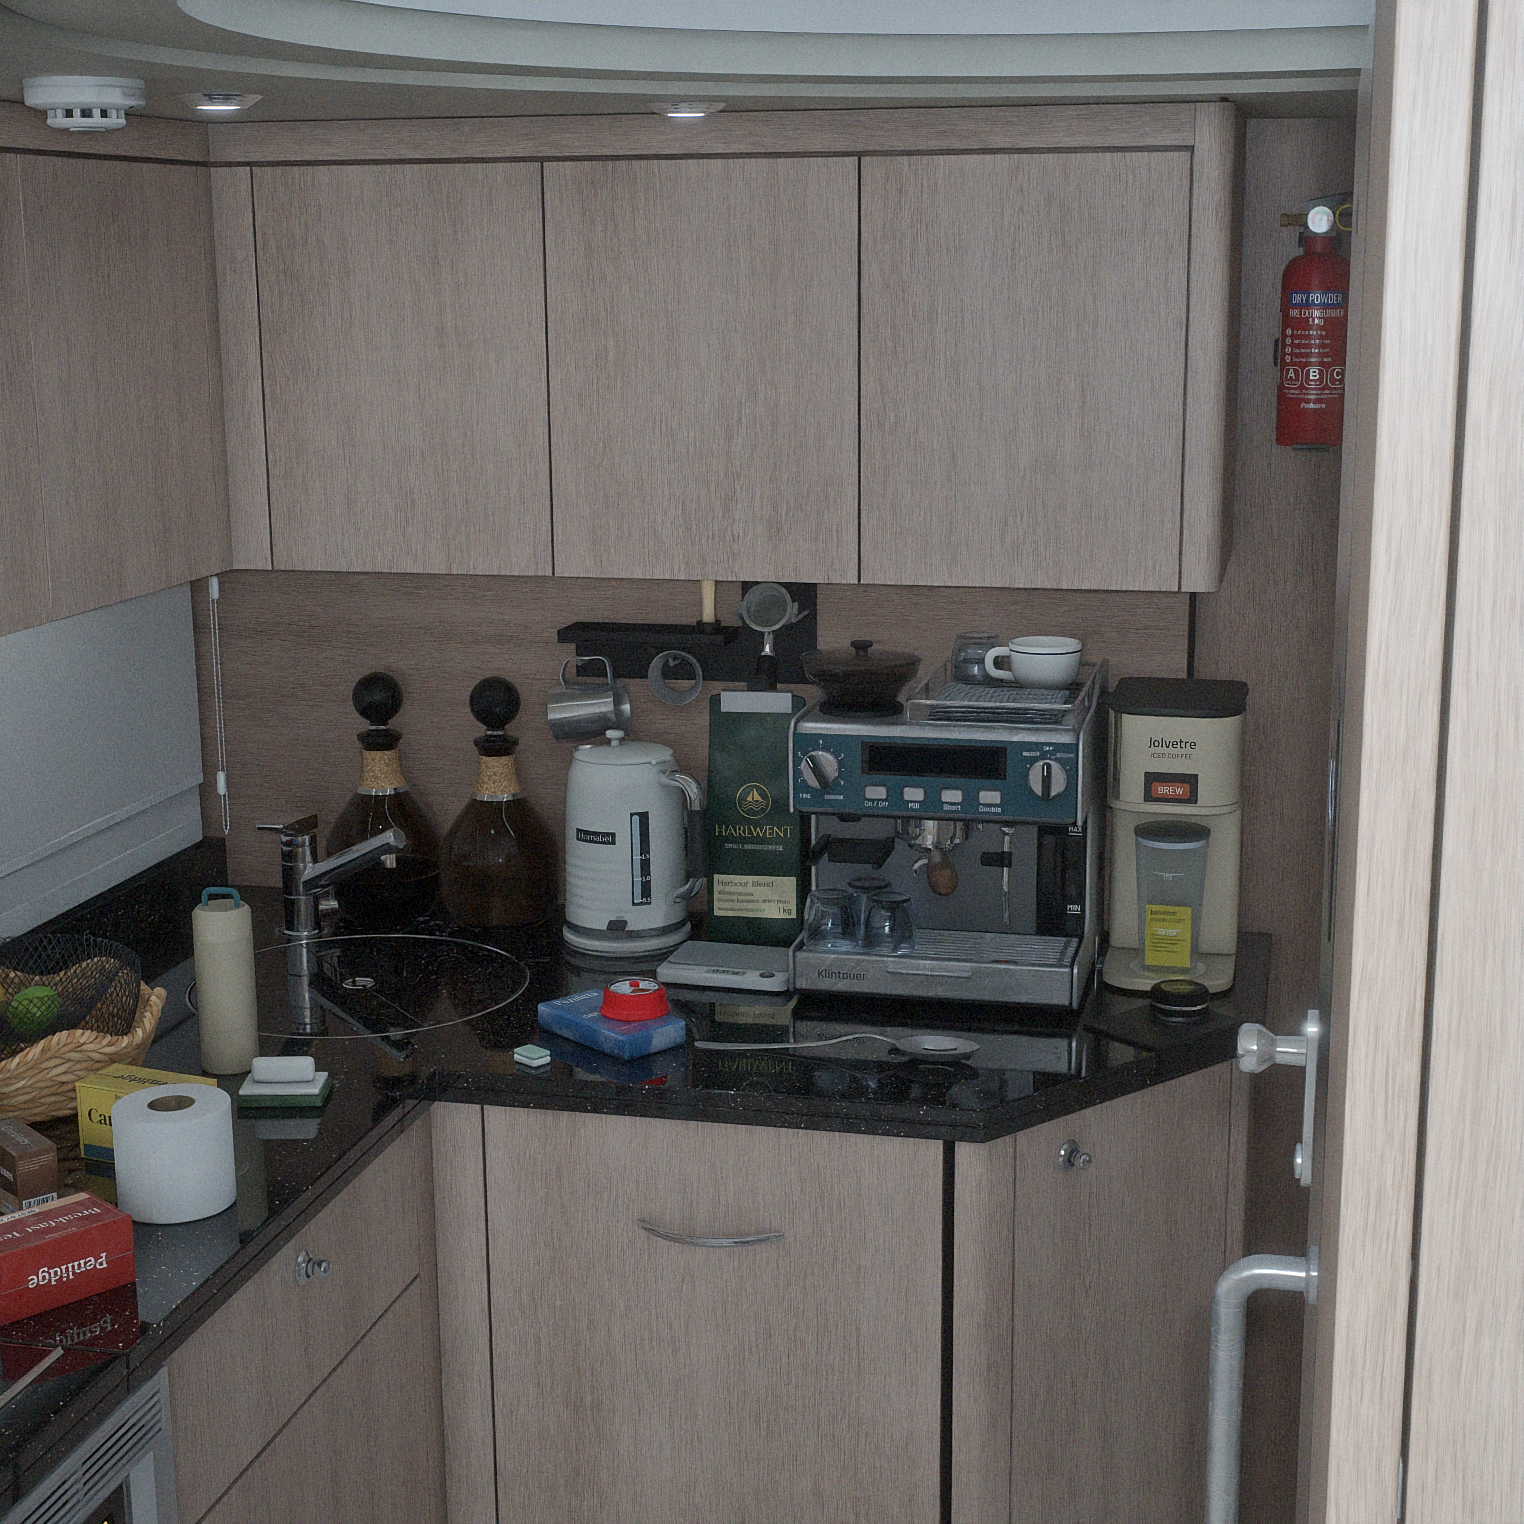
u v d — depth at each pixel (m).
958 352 2.611
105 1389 1.872
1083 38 2.267
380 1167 2.458
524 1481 2.664
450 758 3.203
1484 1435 0.600
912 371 2.627
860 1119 2.464
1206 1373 2.763
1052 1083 2.505
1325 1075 1.005
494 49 2.074
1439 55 0.535
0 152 2.356
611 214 2.666
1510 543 0.552
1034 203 2.559
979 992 2.720
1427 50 0.536
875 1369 2.536
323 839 3.272
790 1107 2.477
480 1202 2.601
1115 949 2.915
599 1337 2.603
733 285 2.652
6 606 2.370
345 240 2.743
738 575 2.722
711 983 2.833
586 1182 2.567
